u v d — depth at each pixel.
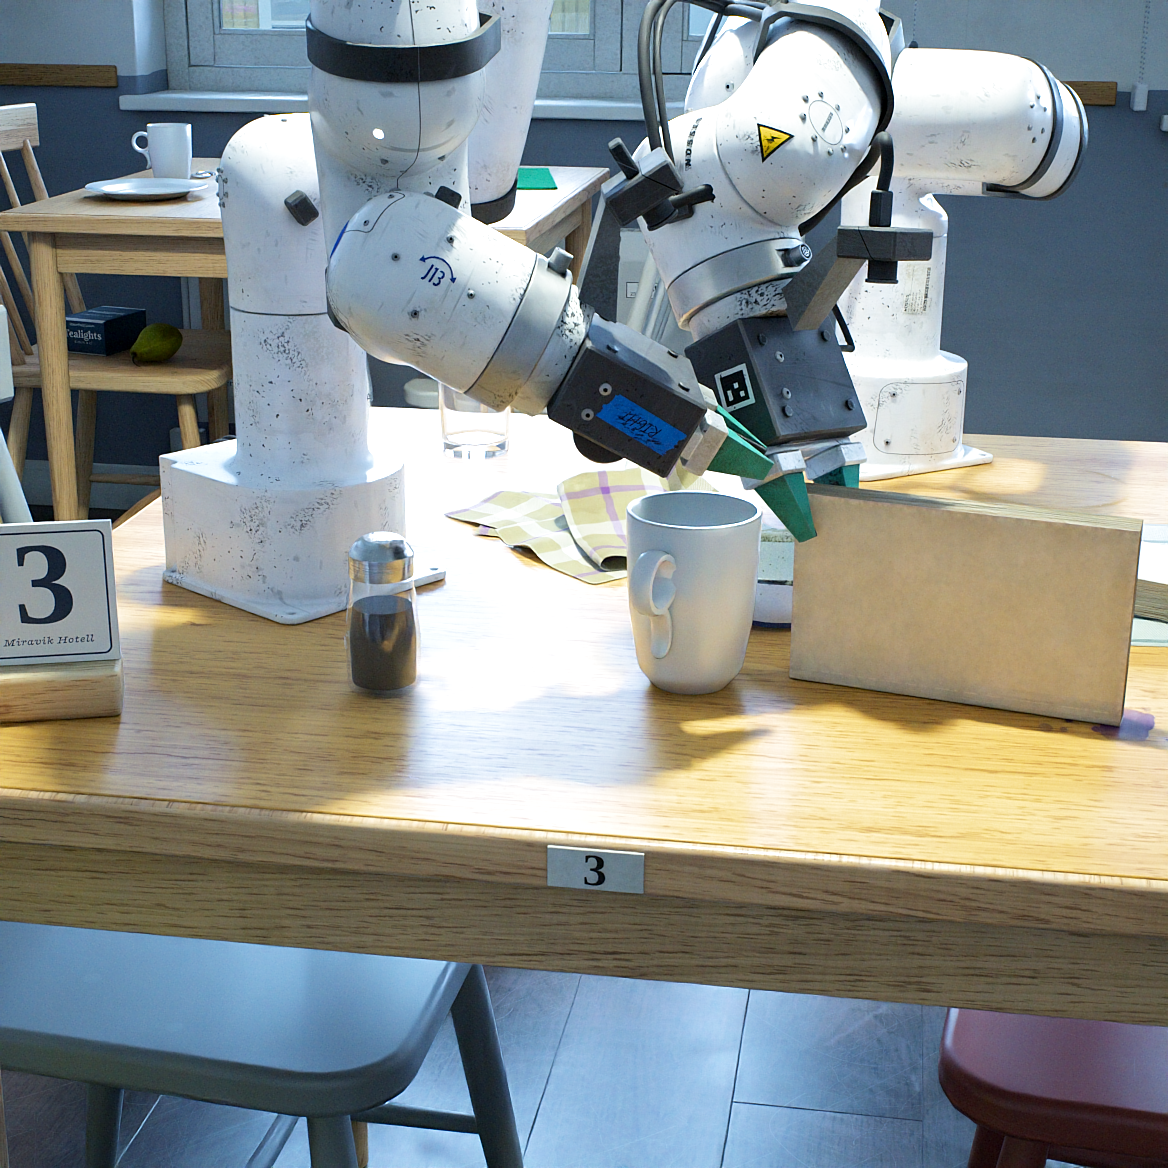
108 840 0.891
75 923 0.956
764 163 0.962
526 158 3.609
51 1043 1.215
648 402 0.907
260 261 1.092
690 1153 1.858
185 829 0.882
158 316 3.830
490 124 1.092
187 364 3.164
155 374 3.089
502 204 1.131
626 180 0.898
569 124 3.575
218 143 3.699
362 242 0.883
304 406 1.118
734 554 0.979
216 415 3.641
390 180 0.958
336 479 1.131
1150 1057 1.200
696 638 0.990
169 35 3.803
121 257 2.845
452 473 1.435
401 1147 1.865
